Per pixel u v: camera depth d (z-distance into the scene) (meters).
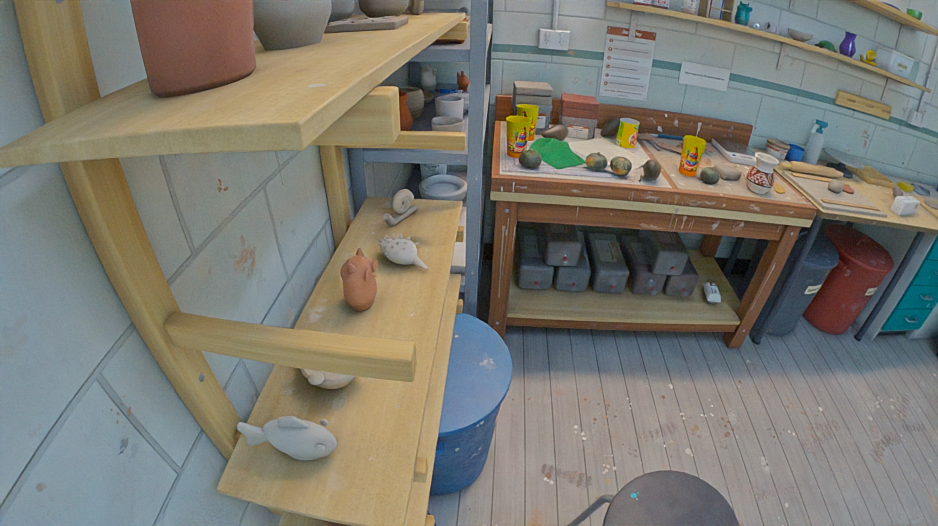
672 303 1.656
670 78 1.570
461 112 1.147
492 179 1.270
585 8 1.457
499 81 1.665
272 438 0.438
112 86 0.303
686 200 1.242
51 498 0.224
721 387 1.462
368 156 1.017
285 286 0.733
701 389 1.463
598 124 1.705
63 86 0.221
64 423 0.257
